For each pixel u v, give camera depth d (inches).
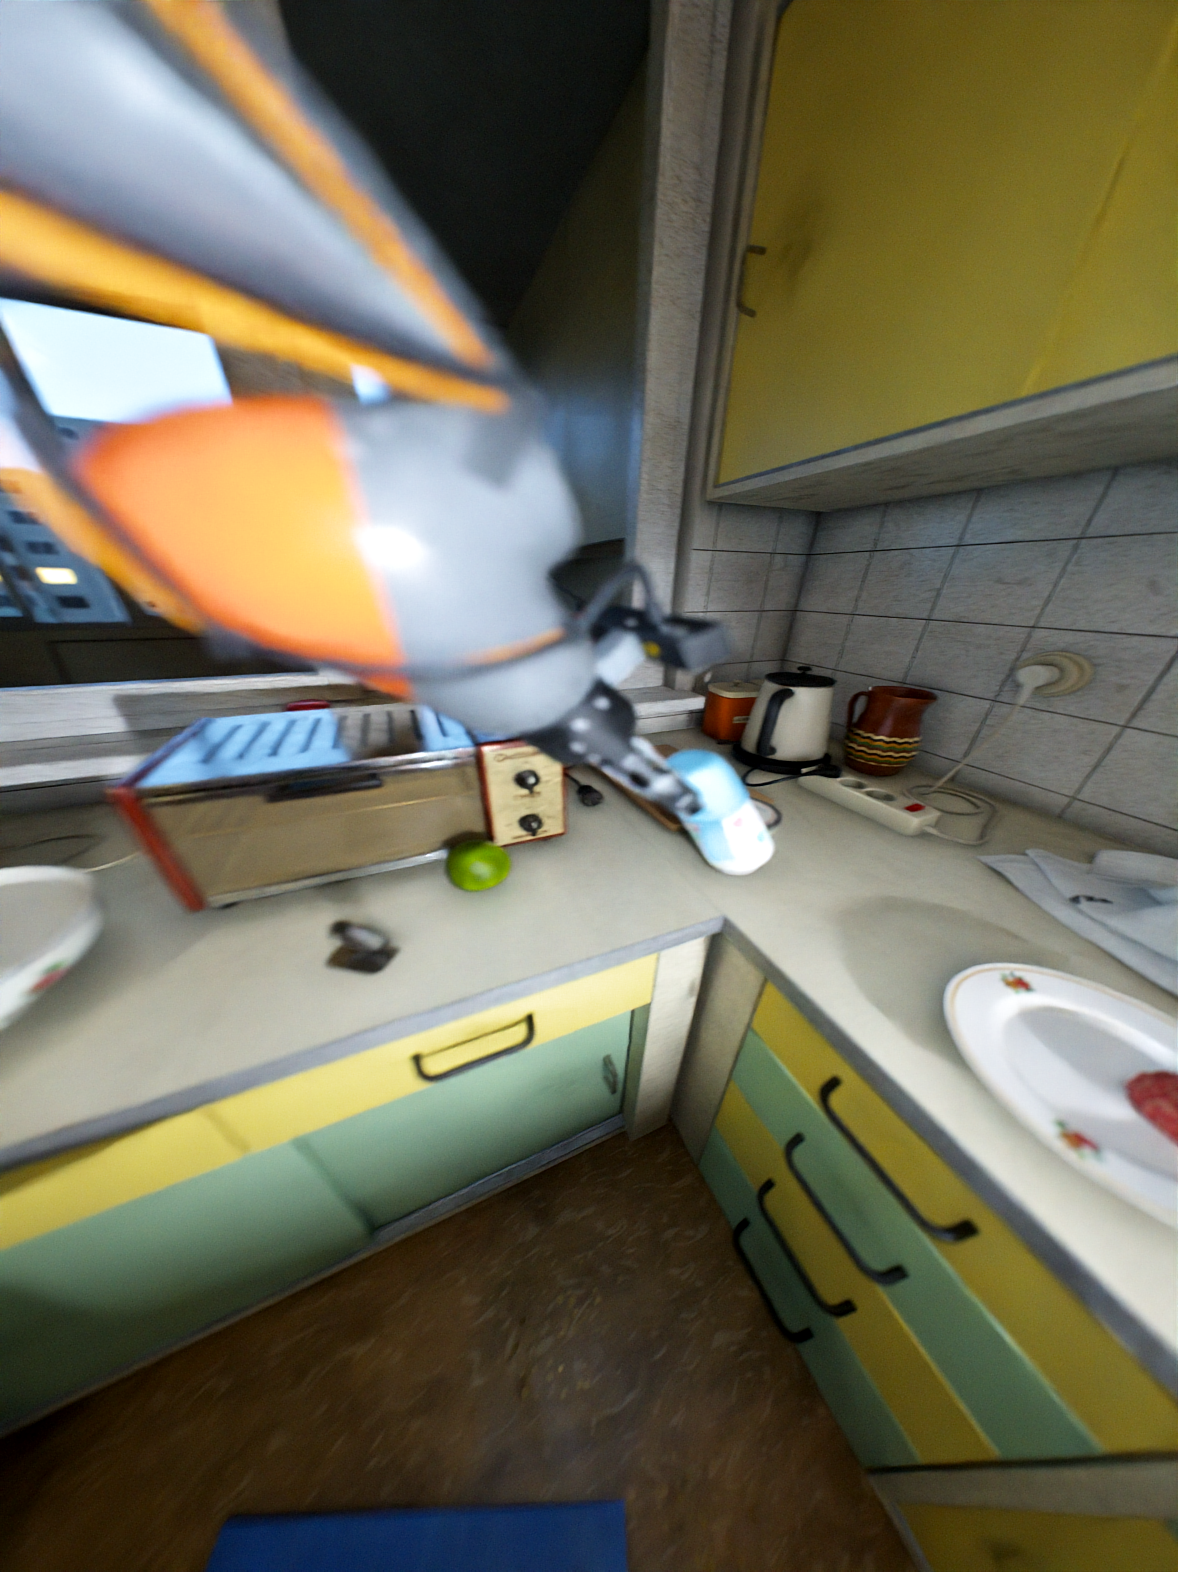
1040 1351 11.23
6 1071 12.34
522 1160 28.94
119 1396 22.59
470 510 6.24
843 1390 19.36
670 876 20.89
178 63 3.53
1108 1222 9.64
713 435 29.38
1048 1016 14.06
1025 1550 13.17
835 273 20.77
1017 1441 12.31
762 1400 22.67
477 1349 24.09
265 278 3.28
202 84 3.64
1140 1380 9.43
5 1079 12.14
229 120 3.75
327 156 3.73
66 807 26.51
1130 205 13.40
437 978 15.38
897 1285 15.21
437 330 5.20
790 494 28.96
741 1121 22.75
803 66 20.24
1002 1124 11.38
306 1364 23.57
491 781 19.65
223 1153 15.10
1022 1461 12.72
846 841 23.91
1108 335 14.27
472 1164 26.42
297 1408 22.32
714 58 22.96
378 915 18.25
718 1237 28.33
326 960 16.06
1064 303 14.71
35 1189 12.77
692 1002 23.40
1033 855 22.10
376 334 4.04
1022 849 23.36
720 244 25.99
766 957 16.42
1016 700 25.54
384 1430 21.77
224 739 19.15
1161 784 22.52
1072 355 15.05
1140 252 13.41
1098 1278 8.84
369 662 5.99
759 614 39.21
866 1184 15.58
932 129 16.67
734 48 22.83
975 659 28.68
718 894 19.71
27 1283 16.00
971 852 23.04
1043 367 15.72
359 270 4.65
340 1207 21.85
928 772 32.76
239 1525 19.35
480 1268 26.94
